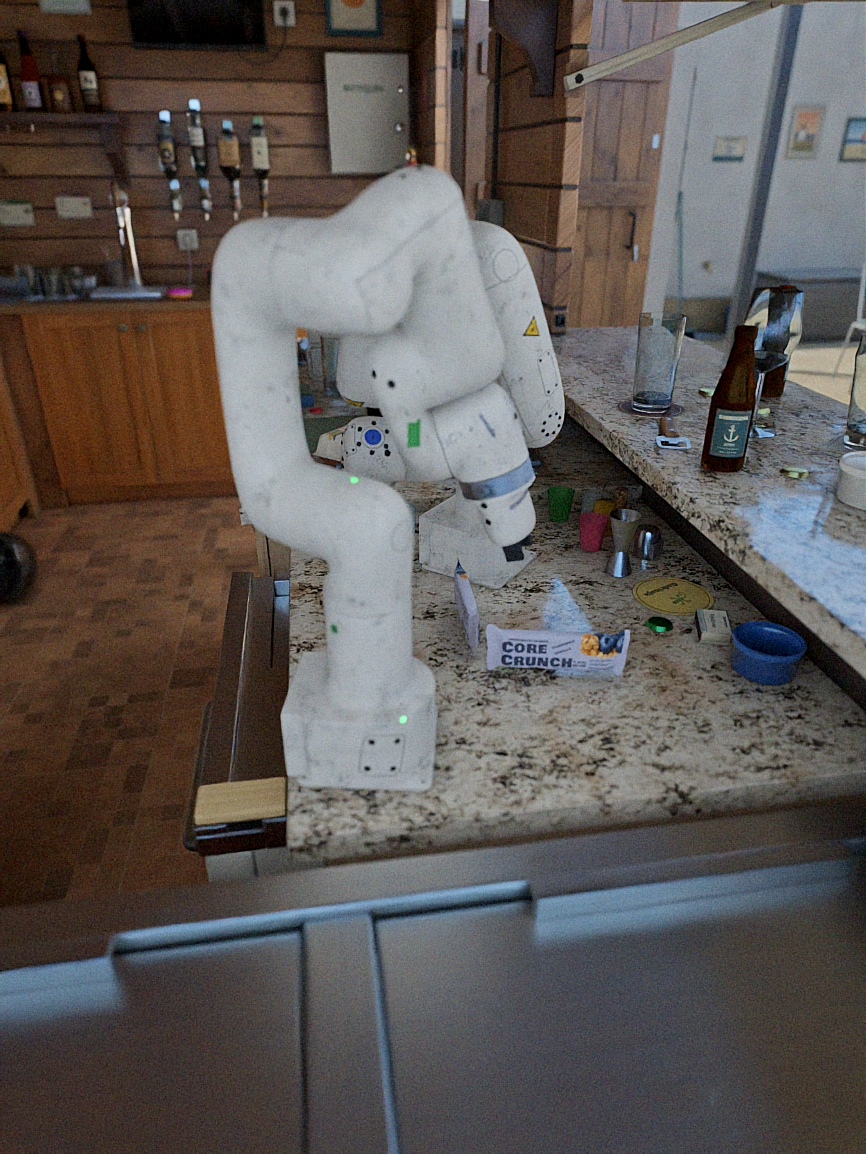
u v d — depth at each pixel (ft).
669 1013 1.699
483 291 2.161
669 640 3.157
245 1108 1.526
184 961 1.809
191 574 10.037
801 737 2.618
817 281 22.707
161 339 11.043
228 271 1.959
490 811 2.314
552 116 5.593
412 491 4.389
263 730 2.937
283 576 3.964
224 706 3.004
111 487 12.106
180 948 1.842
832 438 3.717
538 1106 1.530
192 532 11.197
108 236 11.937
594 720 2.697
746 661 2.883
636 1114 1.518
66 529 11.282
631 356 5.343
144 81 11.104
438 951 1.833
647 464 3.414
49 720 7.376
